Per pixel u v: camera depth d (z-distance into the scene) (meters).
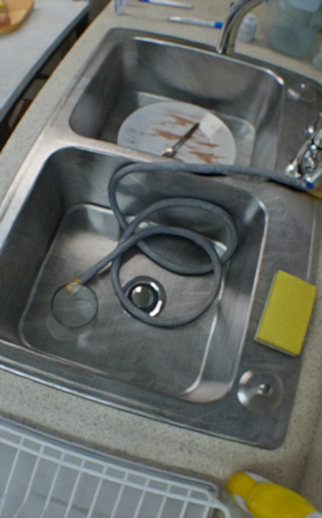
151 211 0.704
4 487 0.461
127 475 0.447
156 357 0.698
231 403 0.504
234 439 0.488
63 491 0.463
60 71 0.685
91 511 0.432
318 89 0.694
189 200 0.658
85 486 0.466
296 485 0.471
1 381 0.508
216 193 0.631
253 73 0.725
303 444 0.489
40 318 0.714
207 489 0.466
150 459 0.483
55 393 0.506
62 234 0.765
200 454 0.486
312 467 0.460
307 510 0.298
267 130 0.748
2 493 0.459
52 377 0.509
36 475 0.469
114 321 0.716
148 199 0.709
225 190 0.616
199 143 0.834
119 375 0.687
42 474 0.469
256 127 0.850
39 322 0.712
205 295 0.734
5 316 0.638
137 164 0.612
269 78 0.718
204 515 0.432
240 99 0.811
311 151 0.544
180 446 0.489
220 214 0.658
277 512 0.319
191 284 0.740
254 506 0.350
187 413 0.499
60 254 0.753
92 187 0.725
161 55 0.757
